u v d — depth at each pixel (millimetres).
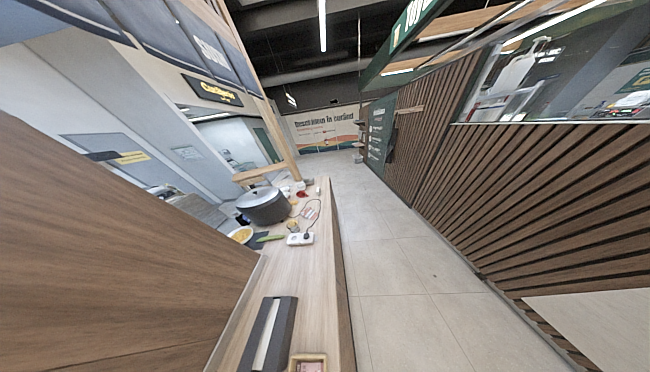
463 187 1030
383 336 839
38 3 211
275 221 863
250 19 2385
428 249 1320
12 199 176
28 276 177
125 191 271
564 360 680
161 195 1657
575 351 635
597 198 502
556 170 583
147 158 1877
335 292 499
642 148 414
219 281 424
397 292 1036
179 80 1766
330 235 757
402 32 1306
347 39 3170
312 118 5392
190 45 460
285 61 4162
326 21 2860
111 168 1569
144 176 1815
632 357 489
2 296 162
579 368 639
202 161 2185
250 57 3333
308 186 1434
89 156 1220
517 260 779
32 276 179
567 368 659
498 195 813
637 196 434
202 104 2039
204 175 2406
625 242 466
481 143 852
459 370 695
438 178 1266
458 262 1173
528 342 744
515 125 683
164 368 279
